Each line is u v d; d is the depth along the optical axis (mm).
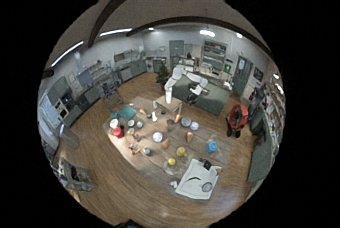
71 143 1088
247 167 637
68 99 1515
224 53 1918
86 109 2554
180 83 2182
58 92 914
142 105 1285
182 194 403
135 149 778
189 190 424
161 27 2628
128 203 593
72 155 1013
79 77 1961
